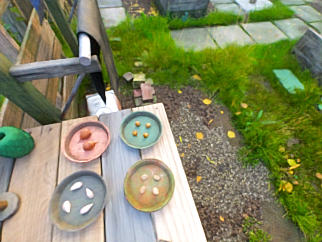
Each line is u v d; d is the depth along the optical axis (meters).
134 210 0.385
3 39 0.762
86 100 1.480
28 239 0.349
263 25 2.468
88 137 0.463
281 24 2.512
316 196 1.171
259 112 1.562
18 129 0.414
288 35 2.162
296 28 2.469
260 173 1.247
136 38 1.981
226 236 1.021
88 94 1.577
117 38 1.969
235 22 2.476
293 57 1.960
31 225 0.362
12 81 0.473
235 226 1.053
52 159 0.439
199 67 1.823
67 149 0.447
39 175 0.415
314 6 2.968
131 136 0.484
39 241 0.349
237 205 1.119
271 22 2.528
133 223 0.371
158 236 0.362
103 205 0.370
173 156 0.465
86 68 0.518
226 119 1.502
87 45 0.491
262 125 1.481
